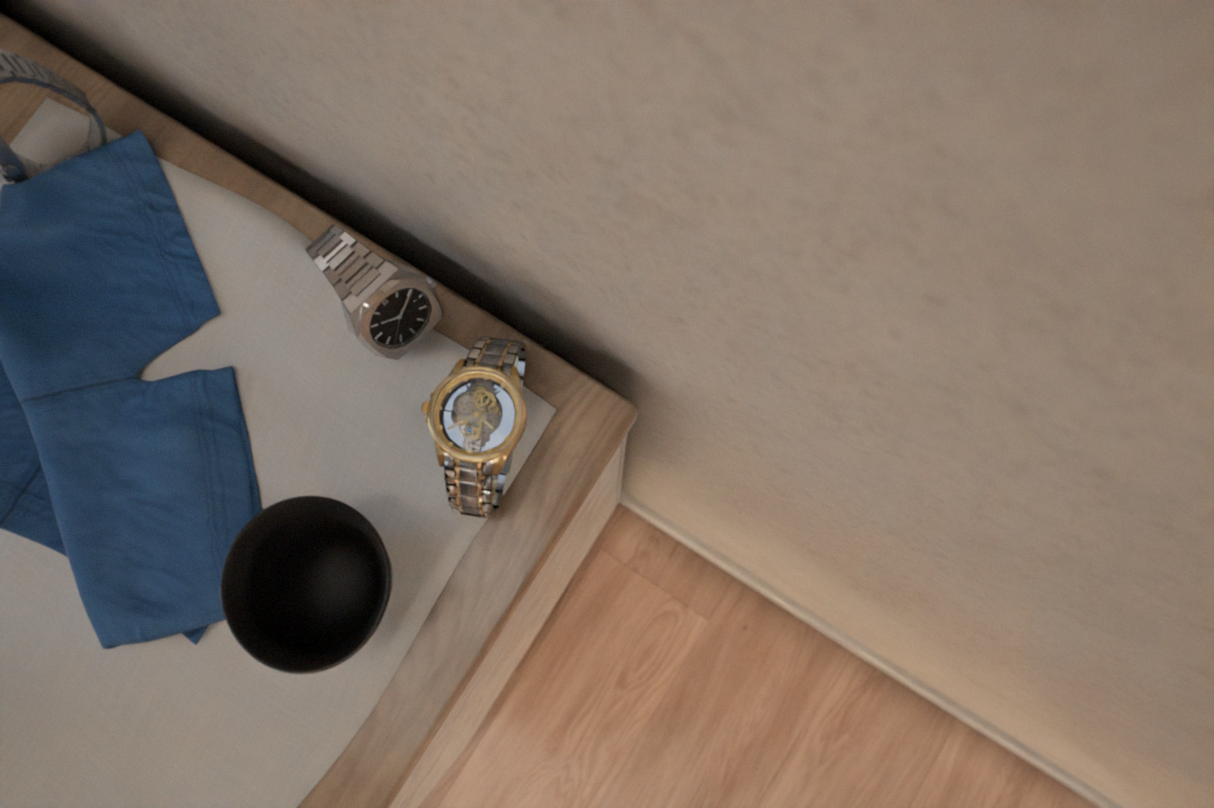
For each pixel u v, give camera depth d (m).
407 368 0.392
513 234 0.311
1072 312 0.146
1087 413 0.175
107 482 0.369
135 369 0.390
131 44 0.396
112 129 0.426
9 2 0.491
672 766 1.076
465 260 0.399
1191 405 0.148
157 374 0.395
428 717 0.359
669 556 1.135
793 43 0.127
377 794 0.352
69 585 0.373
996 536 0.296
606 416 0.386
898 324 0.193
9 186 0.381
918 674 0.964
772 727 1.084
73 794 0.353
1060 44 0.097
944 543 0.349
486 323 0.398
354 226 0.492
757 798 1.065
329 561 0.365
